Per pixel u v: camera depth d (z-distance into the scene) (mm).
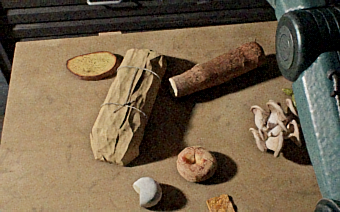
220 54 1168
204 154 937
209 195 914
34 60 1161
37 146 993
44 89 1098
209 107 1057
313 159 466
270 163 960
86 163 964
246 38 1205
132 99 980
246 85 1100
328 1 504
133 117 955
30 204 905
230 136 1005
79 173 949
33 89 1098
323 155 448
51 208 899
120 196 914
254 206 897
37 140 1003
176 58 1160
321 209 442
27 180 940
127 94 988
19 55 1173
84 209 897
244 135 1006
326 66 460
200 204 901
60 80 1116
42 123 1033
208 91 1089
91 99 1076
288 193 915
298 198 907
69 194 918
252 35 1212
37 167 959
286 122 985
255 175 942
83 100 1075
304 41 464
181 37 1210
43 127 1026
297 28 470
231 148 985
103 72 1106
